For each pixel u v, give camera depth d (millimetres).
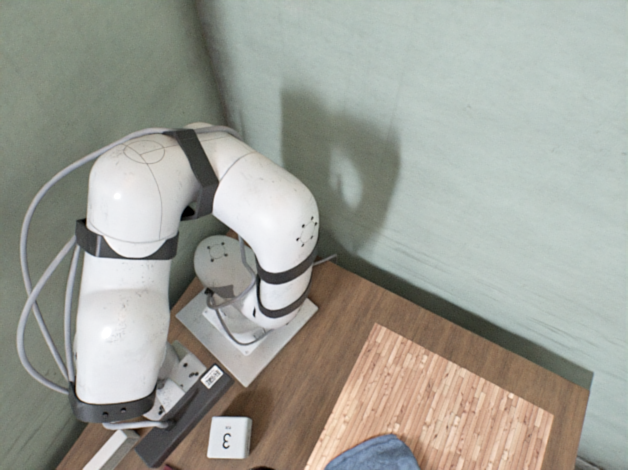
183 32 554
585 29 351
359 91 535
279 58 558
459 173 566
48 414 653
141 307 378
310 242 418
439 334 810
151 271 387
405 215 713
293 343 800
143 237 357
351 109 569
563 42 368
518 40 386
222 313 728
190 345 796
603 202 487
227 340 789
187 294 844
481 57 417
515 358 790
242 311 556
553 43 373
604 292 616
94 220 351
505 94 437
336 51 501
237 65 611
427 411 745
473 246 687
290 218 377
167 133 373
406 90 496
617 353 732
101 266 371
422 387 764
